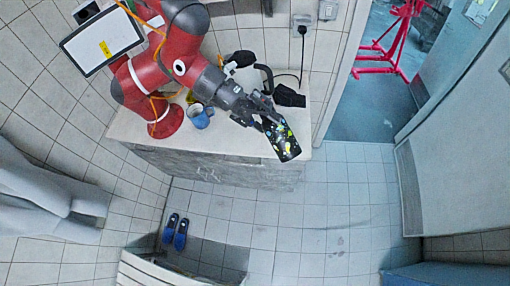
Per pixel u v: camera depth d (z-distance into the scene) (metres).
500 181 0.362
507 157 0.343
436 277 0.481
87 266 0.539
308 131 0.693
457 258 0.573
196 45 0.322
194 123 0.697
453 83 0.760
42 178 0.368
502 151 0.375
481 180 0.481
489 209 0.389
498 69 0.384
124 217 0.926
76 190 0.531
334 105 1.087
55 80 0.471
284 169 0.841
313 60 0.836
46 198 0.343
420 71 1.657
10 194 0.218
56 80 0.477
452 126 0.757
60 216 0.395
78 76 0.600
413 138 1.199
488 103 0.469
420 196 0.993
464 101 0.650
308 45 0.766
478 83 0.530
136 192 1.075
